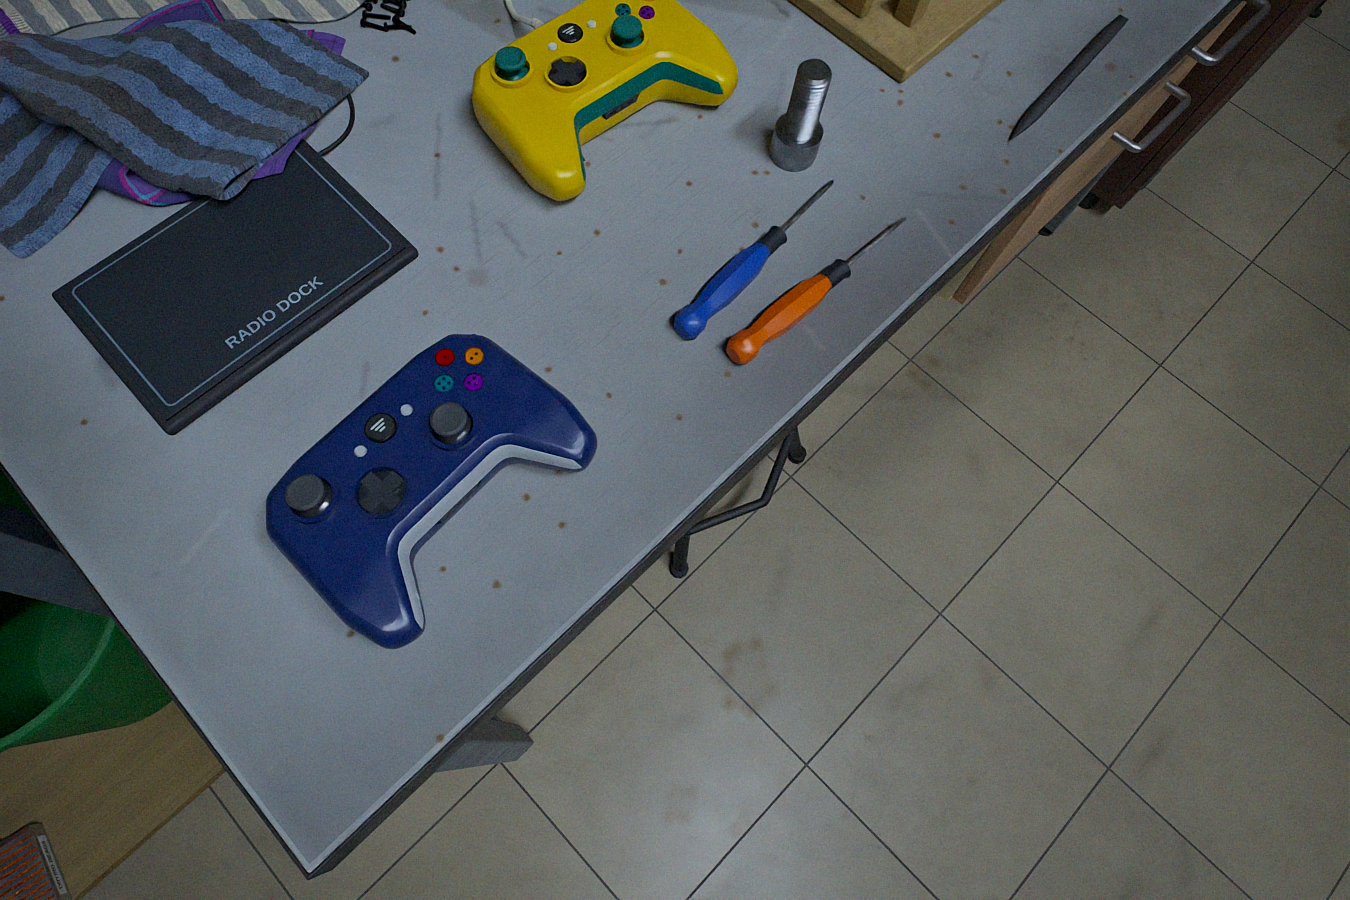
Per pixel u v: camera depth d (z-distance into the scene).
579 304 0.451
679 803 1.049
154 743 0.912
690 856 1.027
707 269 0.462
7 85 0.444
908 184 0.487
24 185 0.463
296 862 0.349
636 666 1.109
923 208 0.481
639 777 1.059
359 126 0.492
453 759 0.627
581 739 1.074
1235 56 1.063
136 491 0.406
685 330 0.434
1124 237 1.388
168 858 1.011
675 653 1.117
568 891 1.009
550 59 0.461
